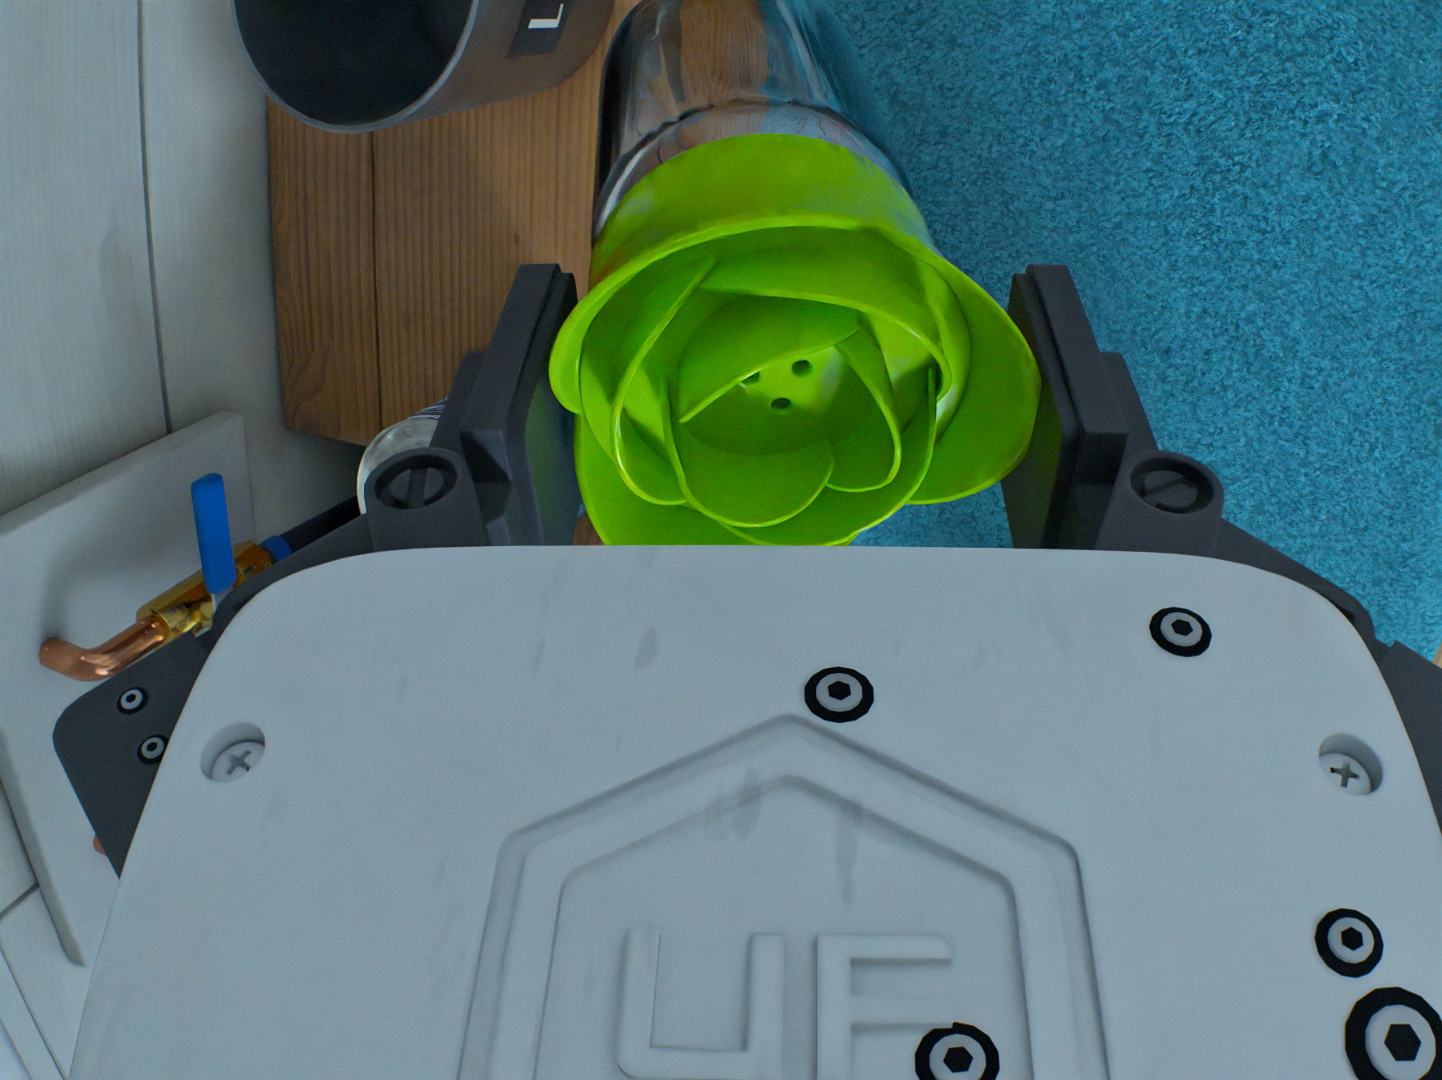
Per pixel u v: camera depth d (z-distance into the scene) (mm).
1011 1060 60
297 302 607
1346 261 416
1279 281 430
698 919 67
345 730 78
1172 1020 60
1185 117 416
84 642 504
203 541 496
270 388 633
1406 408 430
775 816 73
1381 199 401
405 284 578
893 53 445
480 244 553
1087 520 120
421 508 117
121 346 513
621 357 135
